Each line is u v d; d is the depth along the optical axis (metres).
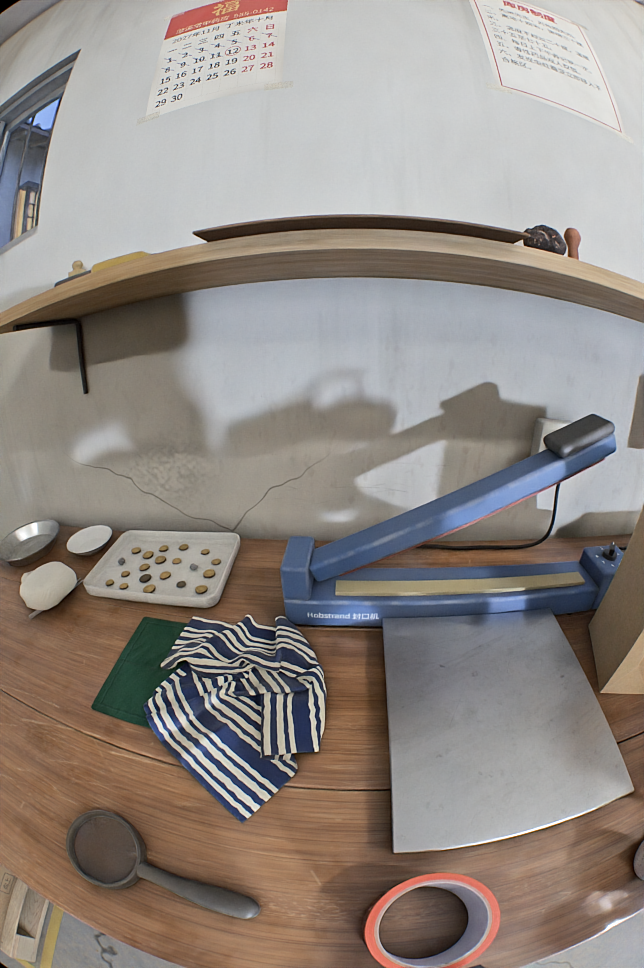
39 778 0.194
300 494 0.631
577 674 0.311
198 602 0.470
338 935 0.115
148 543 0.625
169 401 0.571
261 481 0.624
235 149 0.386
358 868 0.177
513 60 0.244
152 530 0.685
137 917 0.098
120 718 0.296
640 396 0.506
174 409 0.577
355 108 0.347
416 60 0.283
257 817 0.221
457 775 0.235
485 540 0.650
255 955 0.090
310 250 0.302
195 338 0.525
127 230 0.442
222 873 0.164
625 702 0.278
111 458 0.622
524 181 0.378
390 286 0.480
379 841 0.201
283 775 0.263
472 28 0.212
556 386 0.521
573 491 0.597
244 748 0.288
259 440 0.593
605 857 0.123
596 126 0.284
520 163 0.364
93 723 0.282
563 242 0.305
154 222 0.439
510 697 0.304
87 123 0.319
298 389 0.555
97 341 0.526
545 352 0.499
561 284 0.338
